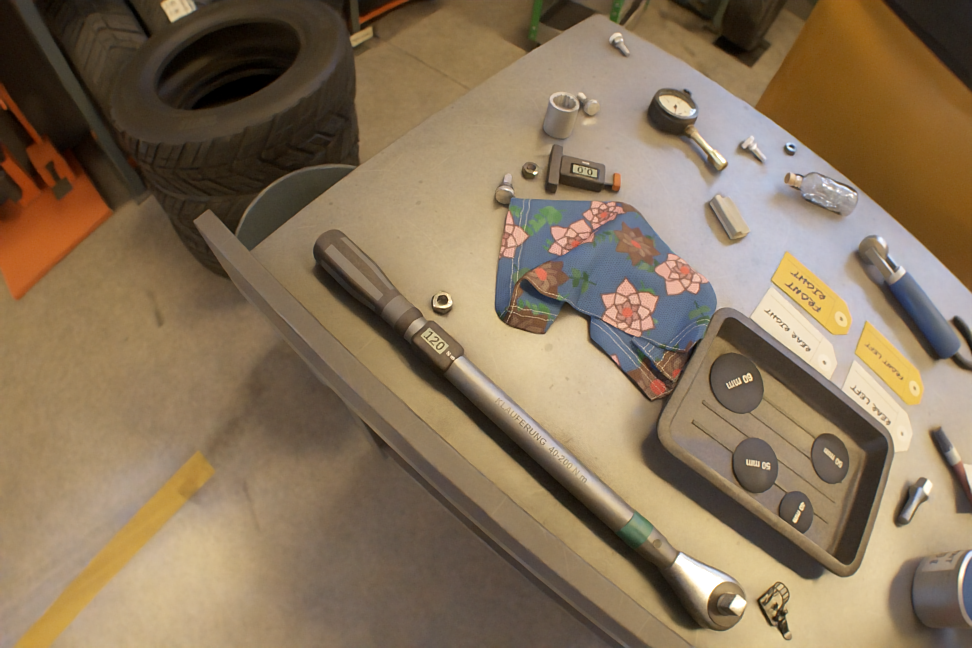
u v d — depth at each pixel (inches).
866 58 30.55
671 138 22.16
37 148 54.04
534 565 12.76
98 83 42.77
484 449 15.23
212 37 47.24
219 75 49.17
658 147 21.76
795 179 20.56
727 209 19.68
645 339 16.90
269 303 13.38
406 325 15.61
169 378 49.62
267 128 36.47
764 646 12.81
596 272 17.49
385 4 75.37
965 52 22.46
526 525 11.37
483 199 19.46
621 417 16.00
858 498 14.74
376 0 68.59
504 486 14.77
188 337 51.91
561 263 17.18
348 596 42.14
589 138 21.55
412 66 74.58
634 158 21.26
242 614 40.18
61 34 38.50
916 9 24.71
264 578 41.97
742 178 21.50
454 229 18.72
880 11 28.45
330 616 41.13
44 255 53.61
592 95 22.99
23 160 57.13
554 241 18.53
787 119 42.06
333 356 12.86
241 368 50.96
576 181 19.79
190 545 42.38
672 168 21.24
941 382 17.60
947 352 17.36
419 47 77.09
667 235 19.48
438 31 79.64
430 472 13.29
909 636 12.73
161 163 36.20
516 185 19.92
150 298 53.57
